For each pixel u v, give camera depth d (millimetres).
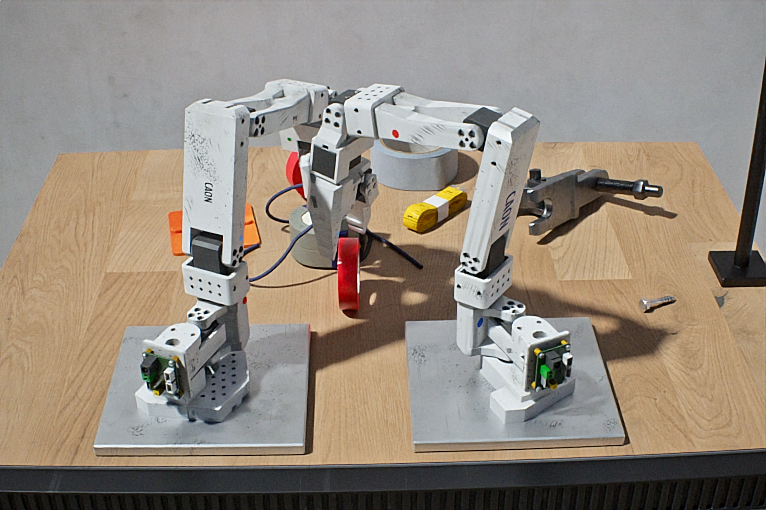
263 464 960
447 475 952
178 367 954
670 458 965
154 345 952
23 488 933
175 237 1281
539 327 981
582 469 956
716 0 1503
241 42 1525
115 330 1131
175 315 1154
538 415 995
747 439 979
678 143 1499
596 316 1148
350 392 1045
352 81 1561
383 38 1527
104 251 1264
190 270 996
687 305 1164
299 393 1024
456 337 1031
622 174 1419
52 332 1128
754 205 1162
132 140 1600
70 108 1569
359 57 1542
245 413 999
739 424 998
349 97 985
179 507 948
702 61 1553
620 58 1549
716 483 952
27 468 957
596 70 1559
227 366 1034
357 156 1021
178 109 1576
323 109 1064
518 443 970
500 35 1528
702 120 1603
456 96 1577
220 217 967
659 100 1585
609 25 1522
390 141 1434
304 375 1047
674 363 1078
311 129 1098
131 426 983
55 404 1028
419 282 1205
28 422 1005
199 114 943
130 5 1489
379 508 950
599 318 1145
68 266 1237
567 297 1179
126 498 937
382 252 1258
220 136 941
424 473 954
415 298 1179
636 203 1354
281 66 1546
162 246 1272
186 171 967
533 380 972
